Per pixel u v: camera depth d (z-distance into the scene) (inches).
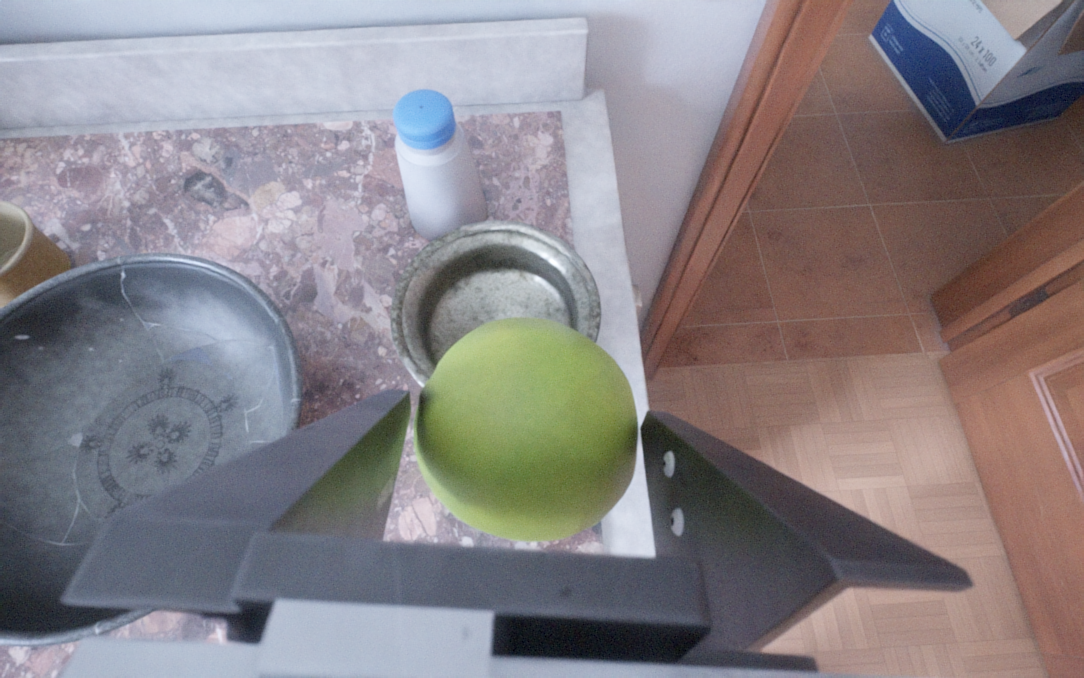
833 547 3.00
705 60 20.21
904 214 59.32
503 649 2.71
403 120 13.56
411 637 2.22
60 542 12.85
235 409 14.41
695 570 2.55
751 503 3.75
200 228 17.46
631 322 16.13
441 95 13.90
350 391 15.23
